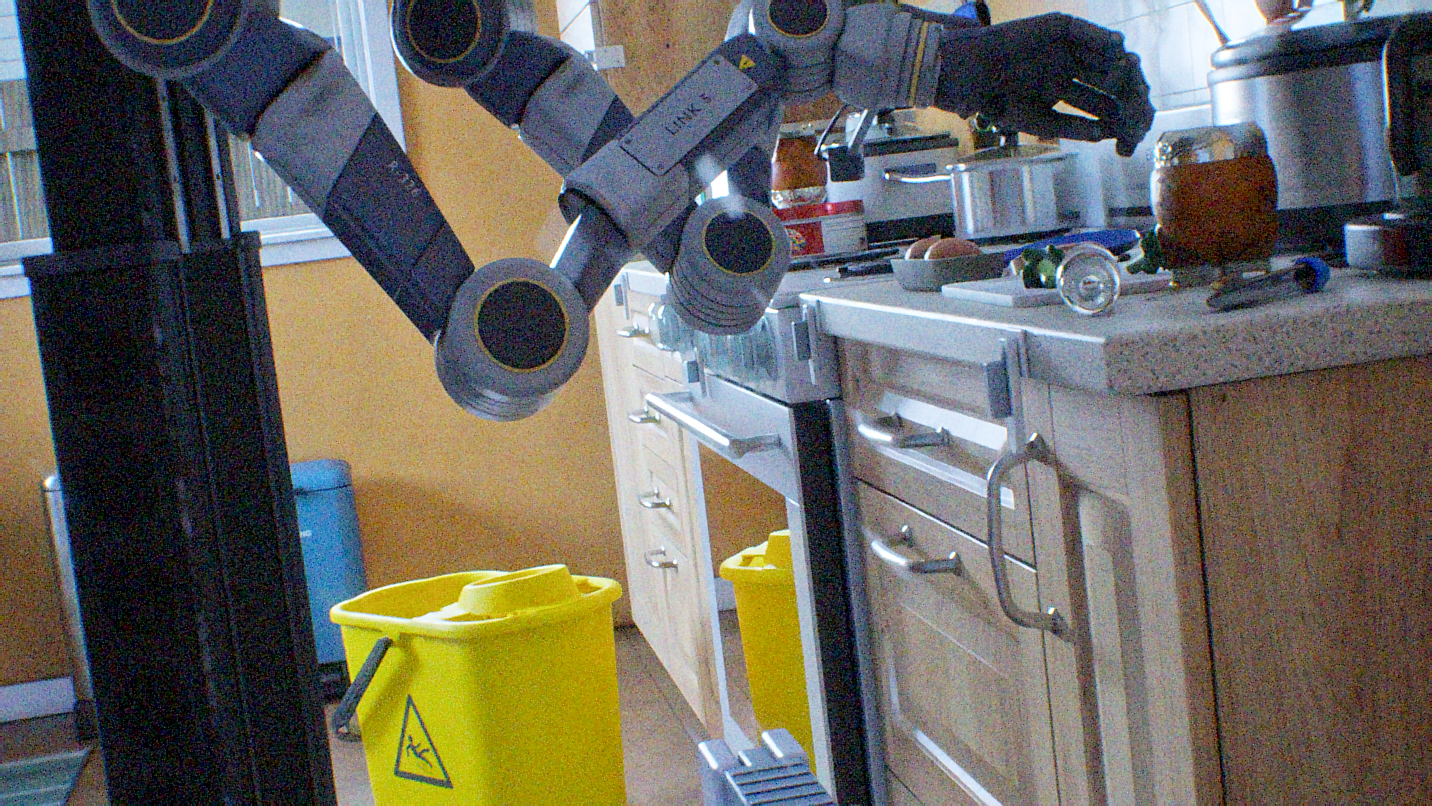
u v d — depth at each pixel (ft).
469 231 15.970
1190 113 7.937
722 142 4.427
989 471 5.294
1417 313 4.027
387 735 10.752
